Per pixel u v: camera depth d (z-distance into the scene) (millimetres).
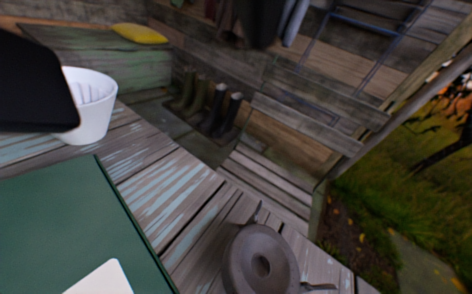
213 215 200
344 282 184
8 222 131
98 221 148
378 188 1456
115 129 261
